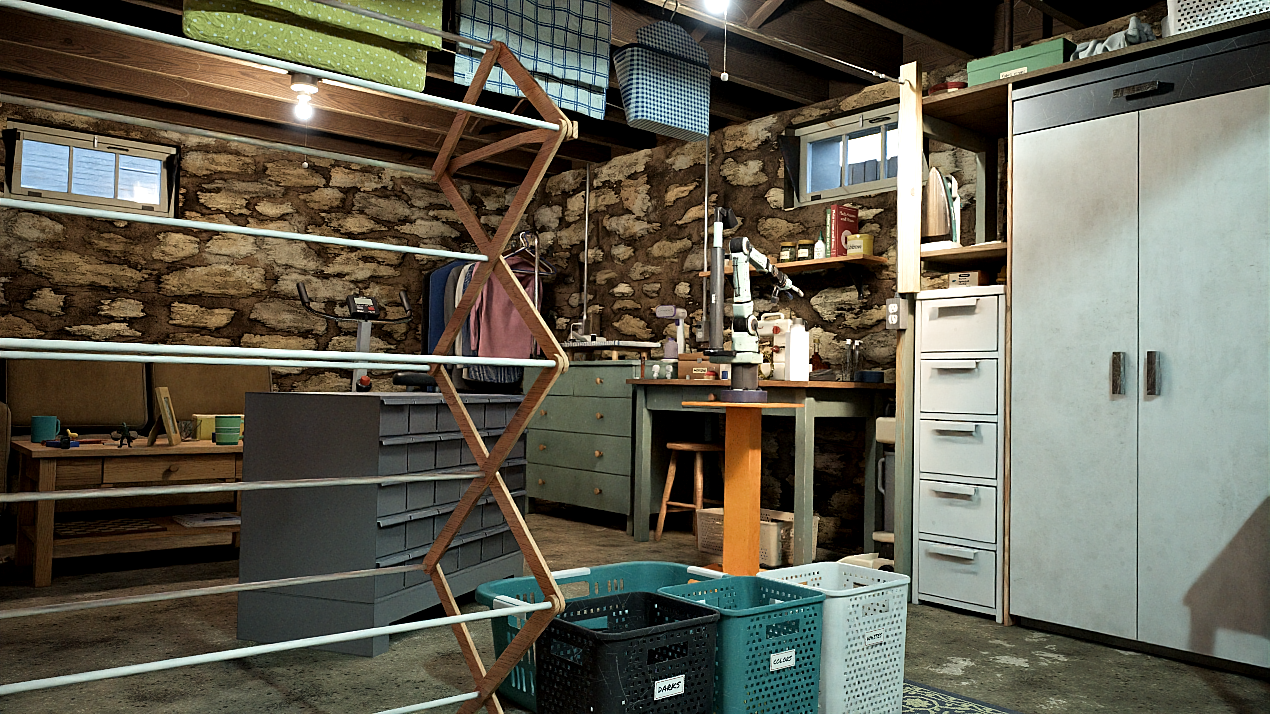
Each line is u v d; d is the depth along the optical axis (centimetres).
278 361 157.8
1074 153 281.9
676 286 513.1
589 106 238.6
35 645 250.7
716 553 407.1
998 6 384.6
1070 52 299.9
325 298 569.0
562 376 500.4
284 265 554.7
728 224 359.1
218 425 359.2
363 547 247.9
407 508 261.4
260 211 547.3
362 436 249.3
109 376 464.3
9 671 228.4
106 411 458.3
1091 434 274.9
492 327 566.1
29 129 483.1
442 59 415.8
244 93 446.9
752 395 345.3
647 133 544.3
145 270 508.9
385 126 530.7
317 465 253.7
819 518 400.6
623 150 570.4
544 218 611.9
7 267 469.3
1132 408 266.4
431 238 616.0
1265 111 243.9
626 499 455.6
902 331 325.4
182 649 249.9
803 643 186.4
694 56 256.4
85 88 474.3
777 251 457.7
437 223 616.5
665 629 155.8
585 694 152.6
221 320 530.9
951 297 314.3
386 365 169.9
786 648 193.9
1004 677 240.4
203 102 469.8
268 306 548.4
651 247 529.3
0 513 392.3
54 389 448.9
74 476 327.3
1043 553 284.6
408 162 584.9
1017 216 295.0
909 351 325.7
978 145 355.1
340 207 577.6
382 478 147.5
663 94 247.7
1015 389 293.4
